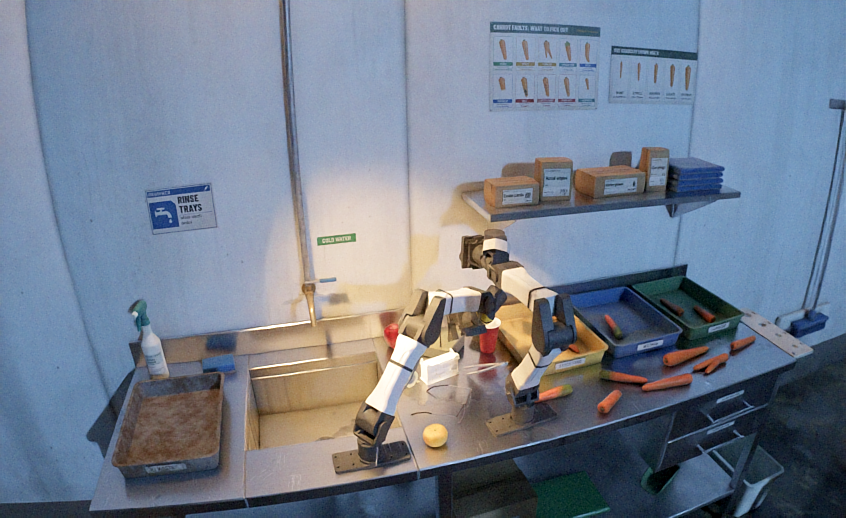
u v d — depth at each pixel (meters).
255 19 1.431
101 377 1.657
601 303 2.107
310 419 1.761
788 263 2.495
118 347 1.641
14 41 1.214
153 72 1.392
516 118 1.780
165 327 1.670
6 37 1.201
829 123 2.258
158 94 1.419
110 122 1.399
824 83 2.161
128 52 1.347
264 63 1.485
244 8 1.409
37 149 1.347
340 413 1.797
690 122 1.996
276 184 1.624
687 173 1.794
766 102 2.084
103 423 1.715
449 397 1.571
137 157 1.461
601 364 1.714
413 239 1.827
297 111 1.565
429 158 1.742
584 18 1.719
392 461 1.303
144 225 1.537
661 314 1.897
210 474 1.234
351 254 1.780
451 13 1.591
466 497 1.723
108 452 1.265
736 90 2.012
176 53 1.394
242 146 1.552
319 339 1.833
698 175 1.813
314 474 1.261
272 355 1.776
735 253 2.332
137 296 1.605
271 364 1.724
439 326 1.347
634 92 1.873
